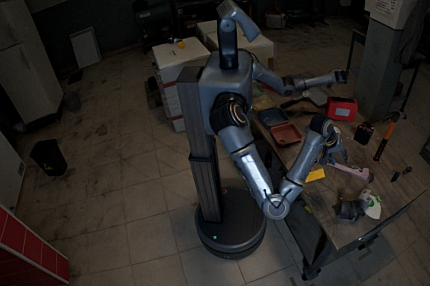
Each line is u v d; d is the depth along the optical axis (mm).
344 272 1540
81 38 4204
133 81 3755
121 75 3977
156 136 2754
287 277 1587
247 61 914
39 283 1450
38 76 2579
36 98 2731
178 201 2129
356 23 5605
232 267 1685
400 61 1979
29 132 3130
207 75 855
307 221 1575
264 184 791
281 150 1286
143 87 3575
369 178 1103
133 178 2345
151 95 3155
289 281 1564
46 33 3840
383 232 1703
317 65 3709
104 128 2955
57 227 1960
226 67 876
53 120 3258
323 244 1443
